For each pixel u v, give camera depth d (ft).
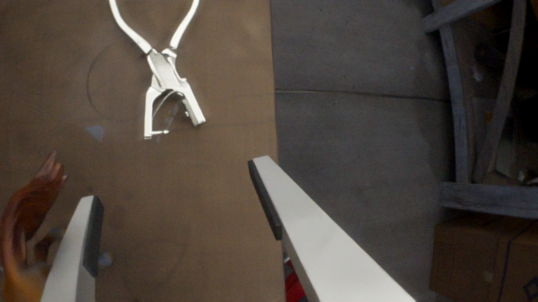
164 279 0.668
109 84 0.643
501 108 3.468
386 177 4.366
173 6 0.695
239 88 0.745
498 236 3.354
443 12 4.203
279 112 3.883
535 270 2.506
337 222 4.089
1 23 0.506
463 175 4.316
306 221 0.261
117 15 0.620
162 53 0.653
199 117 0.666
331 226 0.253
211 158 0.719
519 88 4.979
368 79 4.326
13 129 0.543
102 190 0.631
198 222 0.703
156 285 0.660
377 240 4.295
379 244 4.307
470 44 4.351
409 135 4.537
